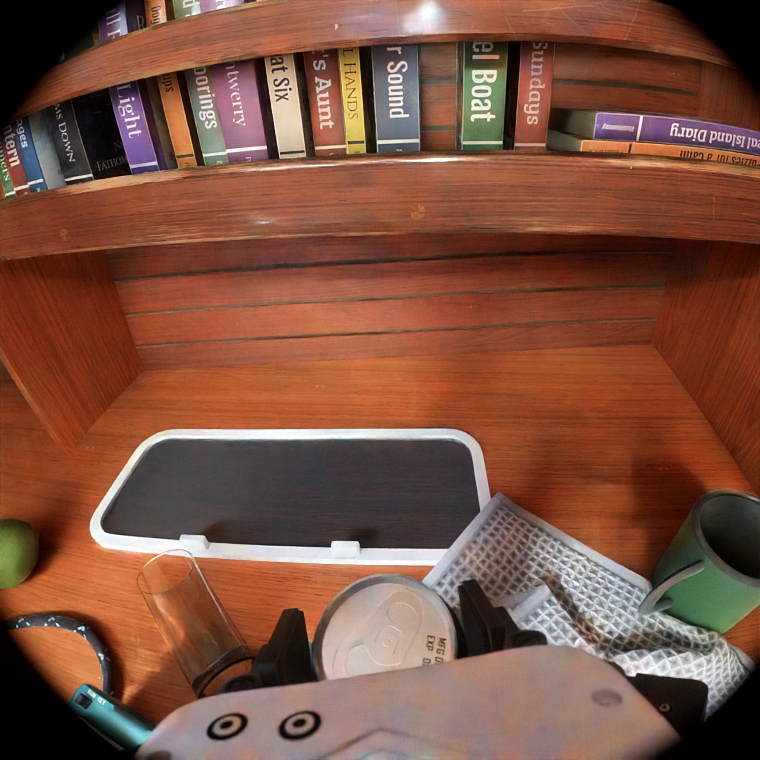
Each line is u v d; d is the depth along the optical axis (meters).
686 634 0.264
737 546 0.288
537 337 0.605
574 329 0.600
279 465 0.439
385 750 0.060
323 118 0.288
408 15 0.206
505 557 0.340
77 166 0.313
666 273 0.559
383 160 0.250
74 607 0.311
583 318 0.592
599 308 0.584
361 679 0.081
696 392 0.492
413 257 0.549
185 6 0.244
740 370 0.409
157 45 0.220
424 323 0.591
